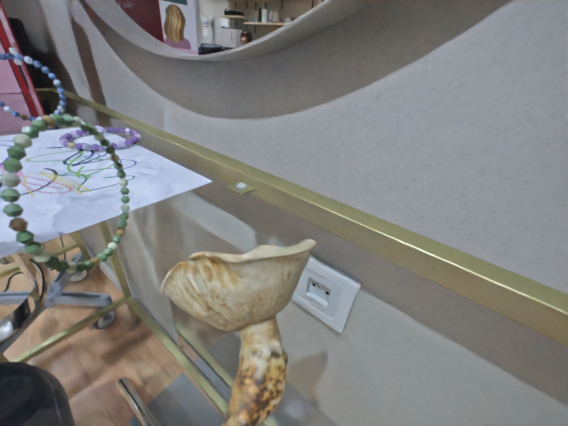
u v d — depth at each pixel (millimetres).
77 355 832
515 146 149
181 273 81
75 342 867
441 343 227
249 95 259
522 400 201
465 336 211
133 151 268
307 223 274
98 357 833
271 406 75
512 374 198
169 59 317
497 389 210
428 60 159
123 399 741
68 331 763
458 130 163
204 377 744
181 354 735
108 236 743
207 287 77
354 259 253
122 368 811
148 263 696
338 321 288
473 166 165
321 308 299
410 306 233
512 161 152
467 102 155
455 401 241
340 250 260
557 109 134
